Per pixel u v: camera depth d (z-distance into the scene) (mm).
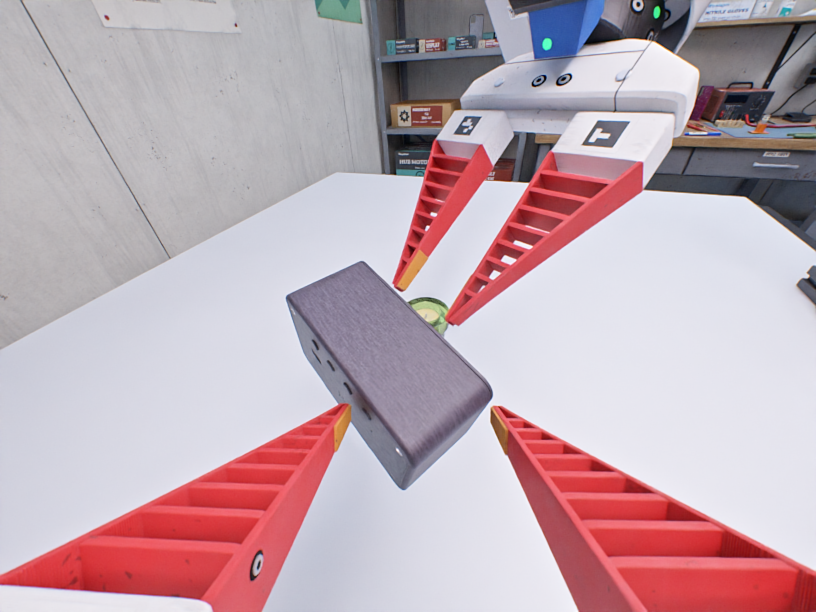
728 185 1947
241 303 554
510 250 144
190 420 368
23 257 655
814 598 50
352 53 1641
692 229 690
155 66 819
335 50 1505
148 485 310
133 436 355
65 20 648
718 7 1448
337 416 123
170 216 926
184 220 967
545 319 478
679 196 850
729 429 324
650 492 75
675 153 1408
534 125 166
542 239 132
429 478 303
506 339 448
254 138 1158
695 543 62
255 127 1153
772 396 352
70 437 357
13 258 641
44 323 704
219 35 964
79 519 288
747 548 58
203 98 954
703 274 551
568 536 66
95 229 763
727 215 739
